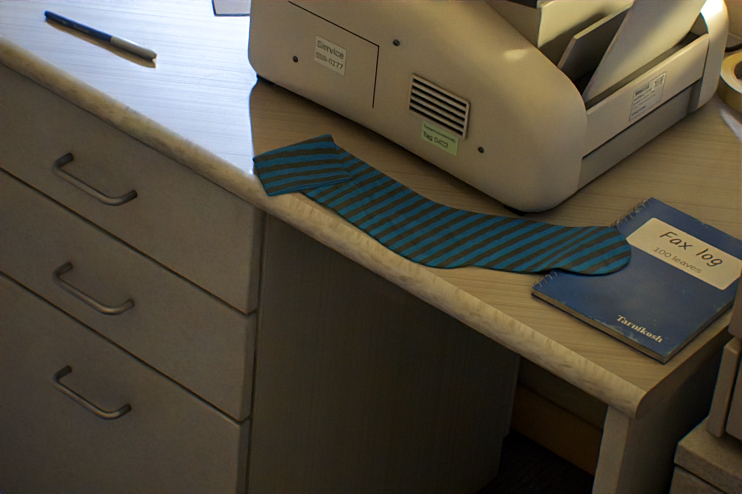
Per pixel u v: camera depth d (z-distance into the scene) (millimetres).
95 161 2289
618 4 2187
